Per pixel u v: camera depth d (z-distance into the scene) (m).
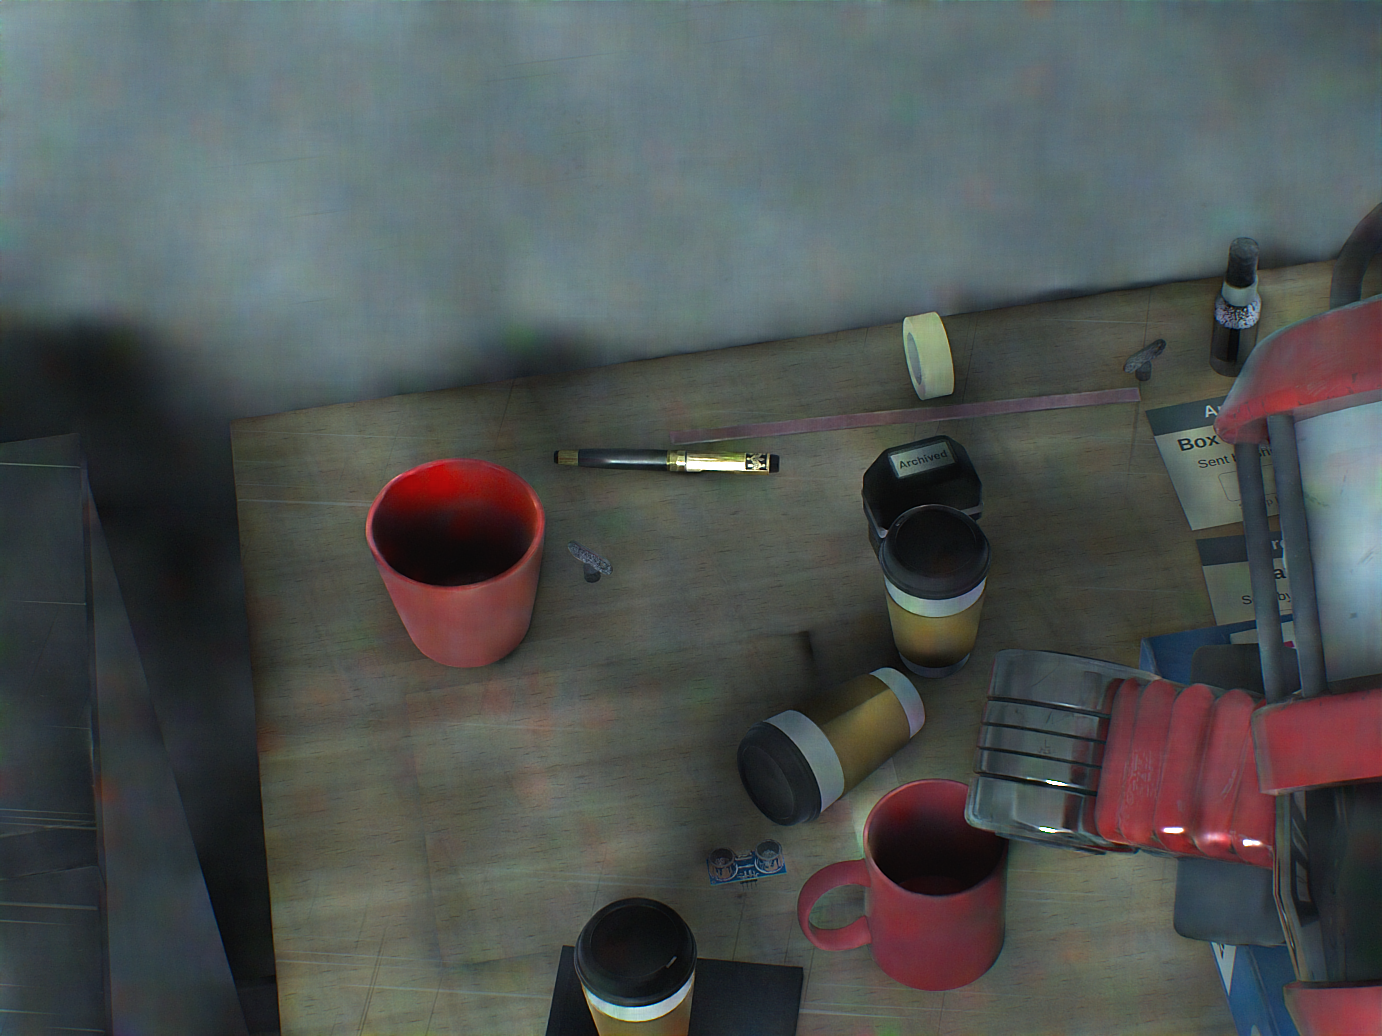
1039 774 1.331
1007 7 2.038
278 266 2.112
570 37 2.003
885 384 2.181
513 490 2.025
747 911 1.920
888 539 1.955
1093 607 2.052
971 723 1.999
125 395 2.180
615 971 1.764
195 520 2.285
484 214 2.105
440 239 2.116
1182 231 2.214
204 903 2.301
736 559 2.091
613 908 1.789
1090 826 1.328
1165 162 2.162
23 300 2.101
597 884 1.938
